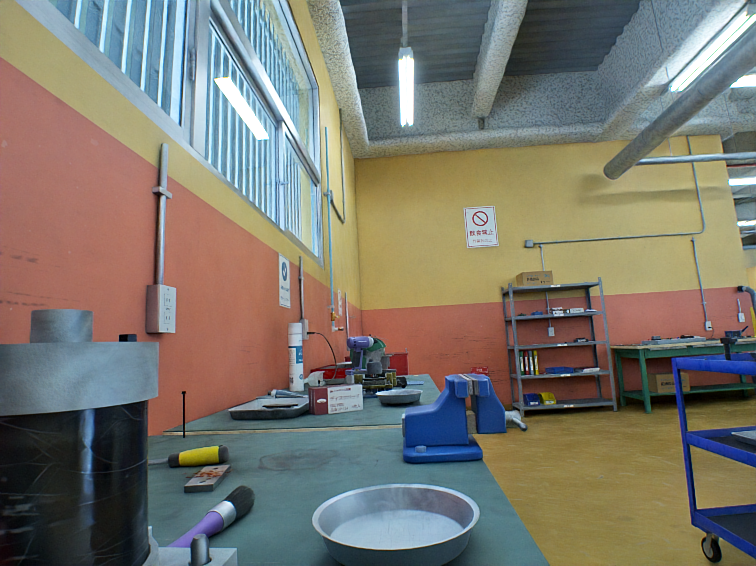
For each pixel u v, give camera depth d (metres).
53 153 0.779
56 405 0.136
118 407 0.155
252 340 1.768
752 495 2.279
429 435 0.715
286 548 0.398
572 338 5.771
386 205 6.247
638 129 5.834
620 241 5.923
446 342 5.886
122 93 1.015
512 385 5.721
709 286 5.739
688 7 4.020
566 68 6.071
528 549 0.369
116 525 0.148
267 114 2.389
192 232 1.313
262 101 2.280
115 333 0.929
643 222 5.939
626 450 3.428
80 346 0.143
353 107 5.009
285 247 2.367
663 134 4.500
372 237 6.189
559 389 5.682
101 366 0.147
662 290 5.779
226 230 1.574
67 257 0.803
